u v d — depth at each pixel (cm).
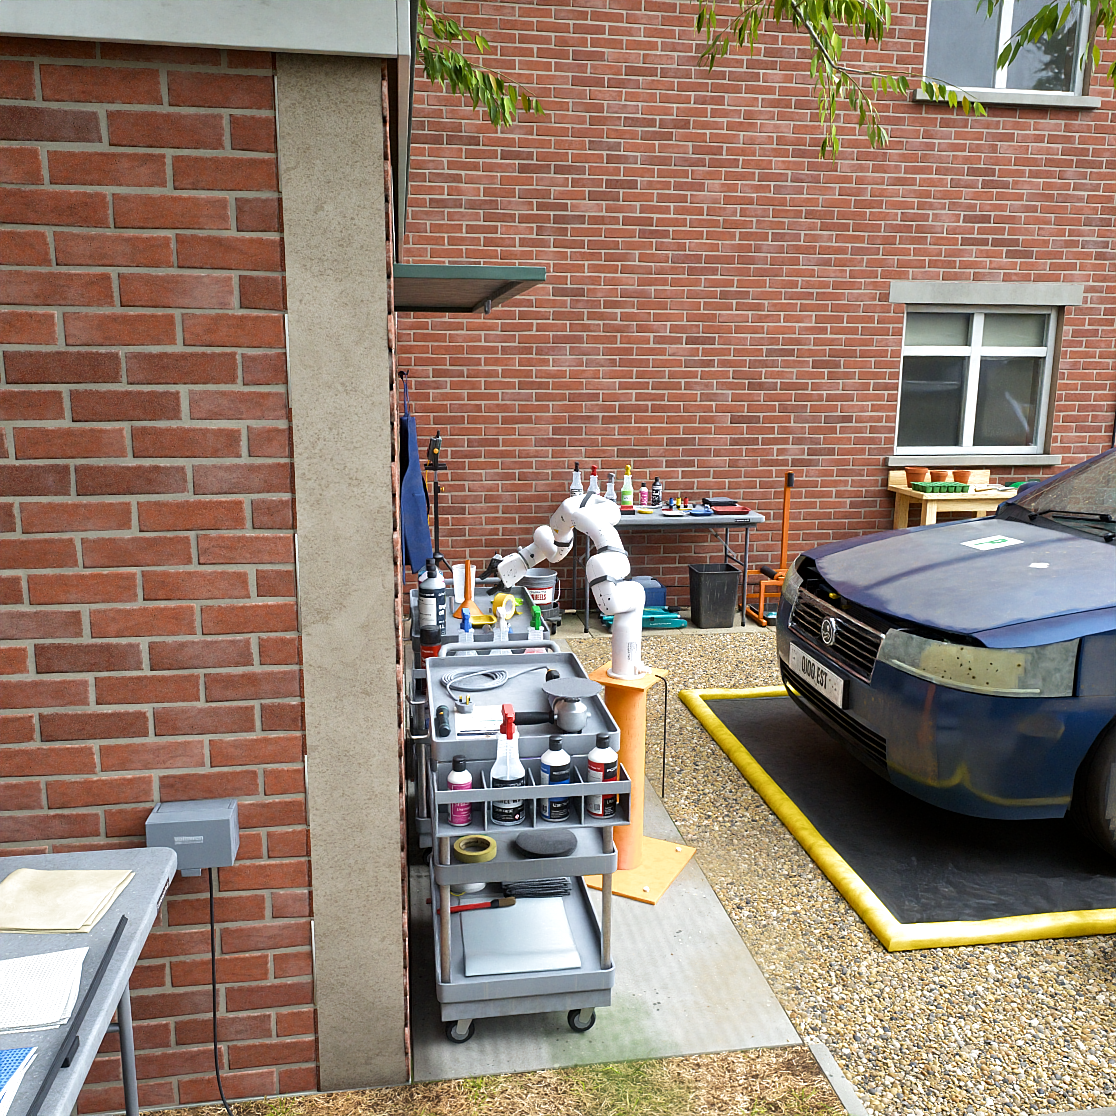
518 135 629.6
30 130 190.3
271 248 200.7
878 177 668.8
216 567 211.5
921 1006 272.3
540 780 238.8
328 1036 236.1
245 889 226.1
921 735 338.6
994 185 681.8
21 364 197.9
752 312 674.0
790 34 642.6
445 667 299.8
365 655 219.6
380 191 201.5
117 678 212.8
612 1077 244.8
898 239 679.3
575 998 253.2
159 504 207.0
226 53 192.9
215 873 224.6
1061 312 711.0
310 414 207.9
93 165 193.1
